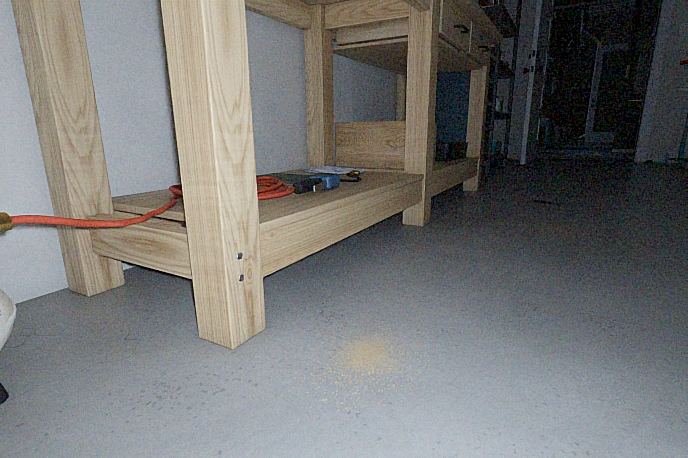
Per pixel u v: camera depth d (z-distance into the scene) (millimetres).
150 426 503
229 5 581
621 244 1276
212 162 597
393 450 463
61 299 886
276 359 648
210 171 604
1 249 832
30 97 845
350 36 1607
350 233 1022
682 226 1504
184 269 733
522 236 1379
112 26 974
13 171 835
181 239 718
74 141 832
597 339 703
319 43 1573
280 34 1511
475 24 1844
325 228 910
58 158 824
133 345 693
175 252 736
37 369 626
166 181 1155
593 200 2058
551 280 977
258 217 691
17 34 814
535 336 714
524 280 979
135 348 684
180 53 580
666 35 4027
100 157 882
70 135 824
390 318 786
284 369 621
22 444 476
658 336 712
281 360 645
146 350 677
